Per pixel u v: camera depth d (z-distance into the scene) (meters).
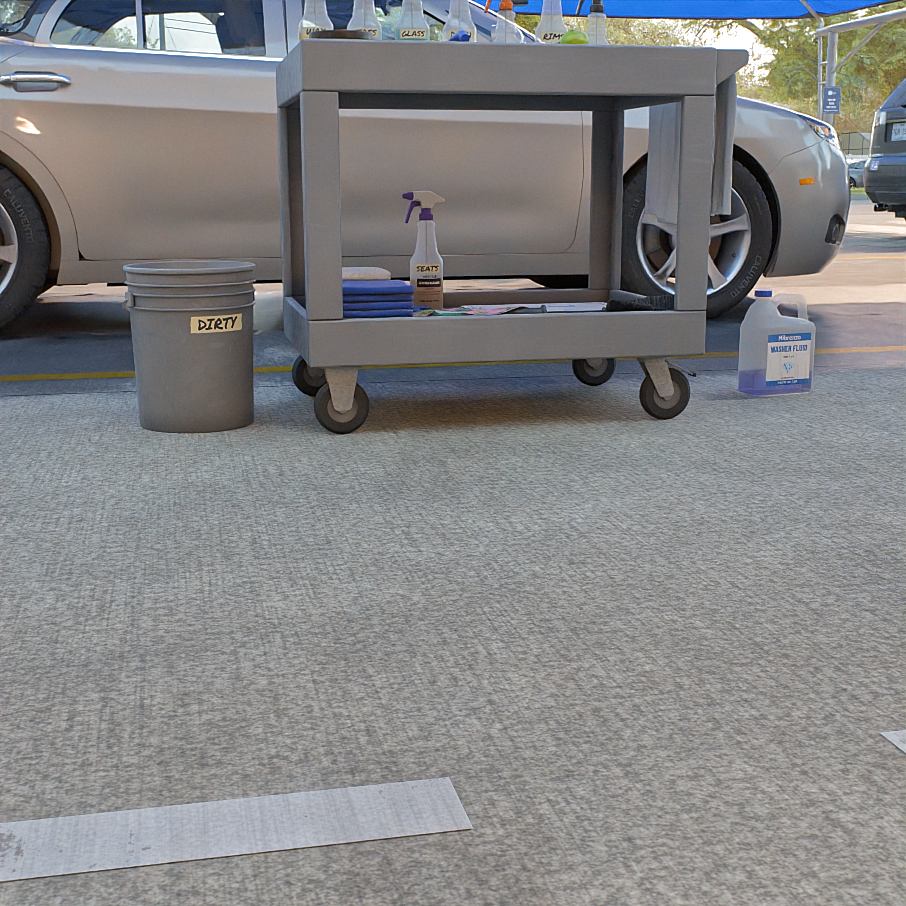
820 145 5.199
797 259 5.269
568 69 2.725
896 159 11.907
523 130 4.833
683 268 2.876
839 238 5.510
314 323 2.723
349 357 2.755
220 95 4.582
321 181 2.663
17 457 2.612
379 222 4.811
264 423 2.973
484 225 4.902
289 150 3.236
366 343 2.757
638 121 4.911
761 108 5.048
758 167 5.148
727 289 5.134
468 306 3.342
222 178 4.637
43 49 4.461
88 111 4.489
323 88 2.624
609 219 3.455
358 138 4.706
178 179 4.605
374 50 2.630
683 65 2.777
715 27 39.493
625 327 2.876
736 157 5.243
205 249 4.703
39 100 4.444
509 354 2.831
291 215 3.271
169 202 4.622
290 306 3.121
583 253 5.002
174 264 3.028
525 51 2.697
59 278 4.610
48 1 4.495
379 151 4.733
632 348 2.891
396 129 4.728
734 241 5.158
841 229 5.491
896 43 39.053
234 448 2.694
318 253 2.693
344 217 4.778
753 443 2.731
